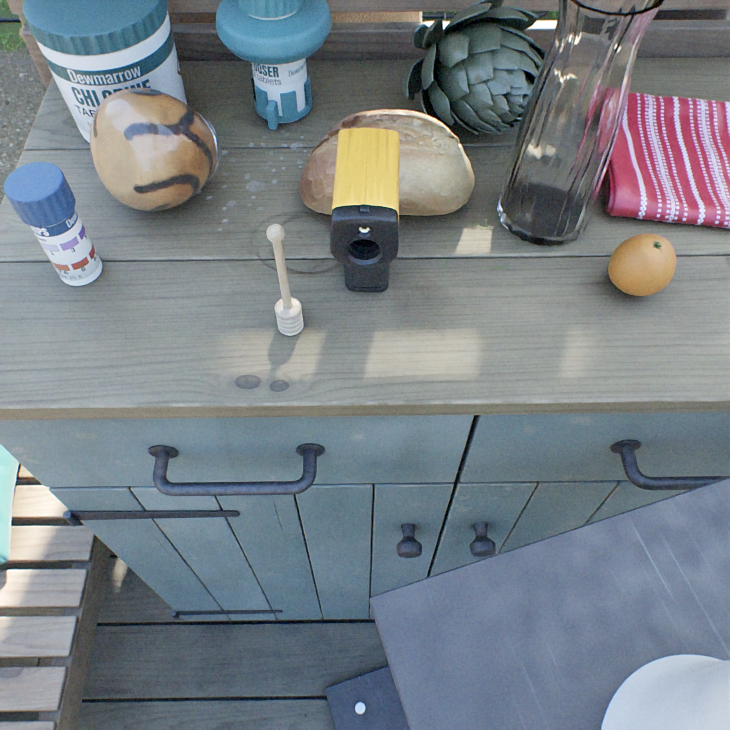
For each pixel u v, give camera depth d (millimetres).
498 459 613
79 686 951
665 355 517
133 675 1194
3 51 2243
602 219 596
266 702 1171
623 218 597
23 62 2208
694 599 467
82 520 736
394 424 552
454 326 532
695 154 627
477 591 470
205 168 567
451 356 516
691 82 706
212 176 601
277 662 1206
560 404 498
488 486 669
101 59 557
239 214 600
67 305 543
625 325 532
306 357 516
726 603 465
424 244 580
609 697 433
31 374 507
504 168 633
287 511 721
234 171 630
